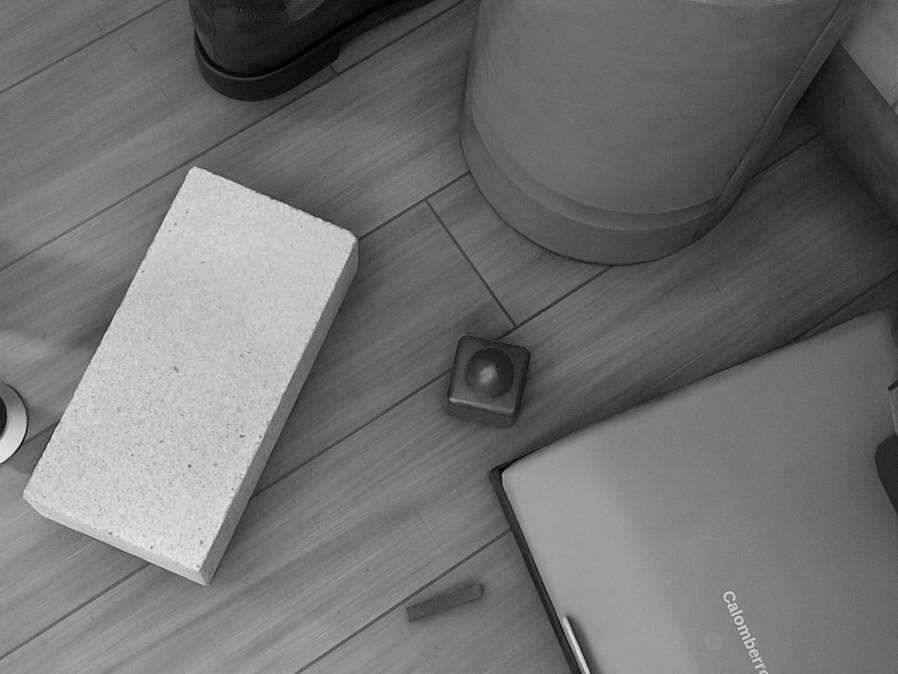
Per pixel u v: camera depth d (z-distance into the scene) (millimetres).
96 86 1073
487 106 967
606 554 943
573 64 819
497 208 1056
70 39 1082
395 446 1017
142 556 971
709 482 944
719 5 714
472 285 1050
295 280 975
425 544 1000
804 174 1086
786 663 917
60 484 932
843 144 1075
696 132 853
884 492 940
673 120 837
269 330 965
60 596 978
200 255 976
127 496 932
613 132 864
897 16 965
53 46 1079
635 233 1003
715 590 928
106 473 935
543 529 963
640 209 960
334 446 1014
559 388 1034
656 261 1062
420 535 1002
